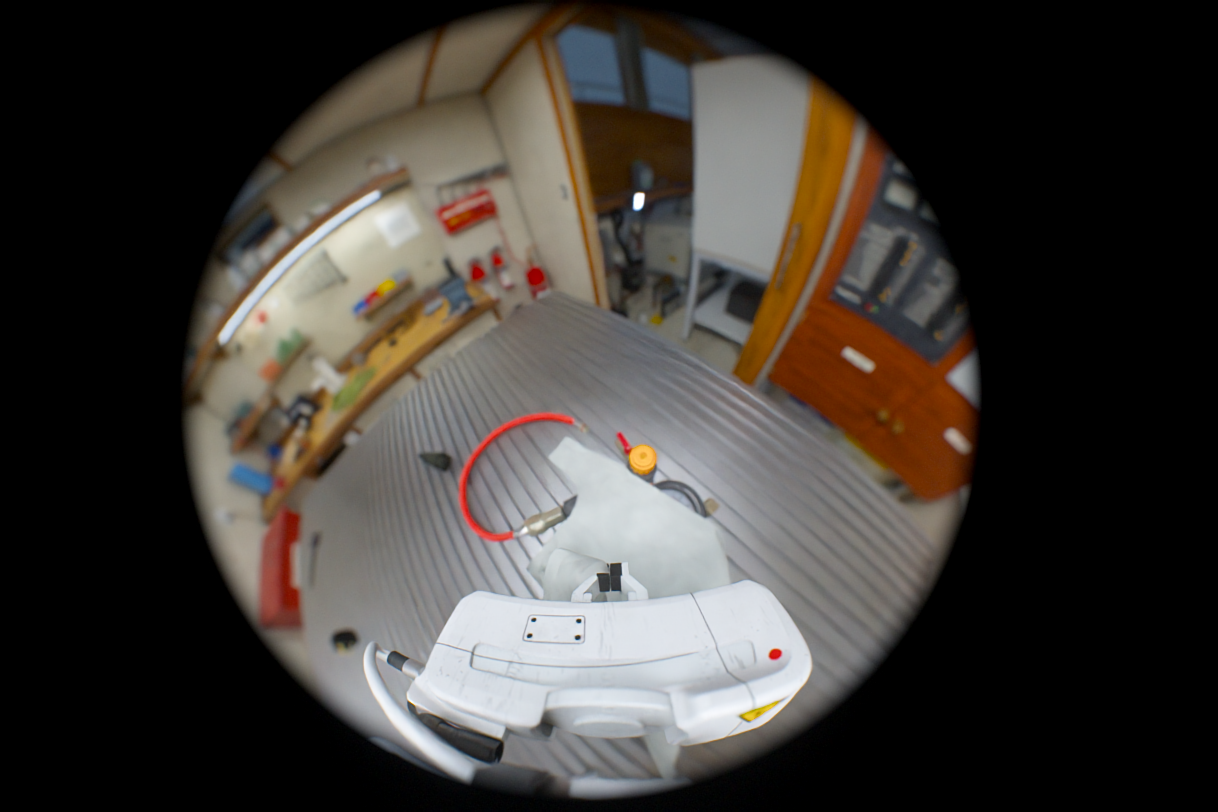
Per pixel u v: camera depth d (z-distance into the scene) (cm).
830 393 43.7
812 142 16.5
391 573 28.1
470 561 29.0
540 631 8.1
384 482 41.7
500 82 44.1
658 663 5.8
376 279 86.2
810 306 37.6
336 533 34.4
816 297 35.8
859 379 33.8
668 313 191.9
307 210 40.6
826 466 24.4
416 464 43.5
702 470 30.9
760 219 67.4
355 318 80.9
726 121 43.1
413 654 18.8
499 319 104.7
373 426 55.6
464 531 33.4
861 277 23.3
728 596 8.3
